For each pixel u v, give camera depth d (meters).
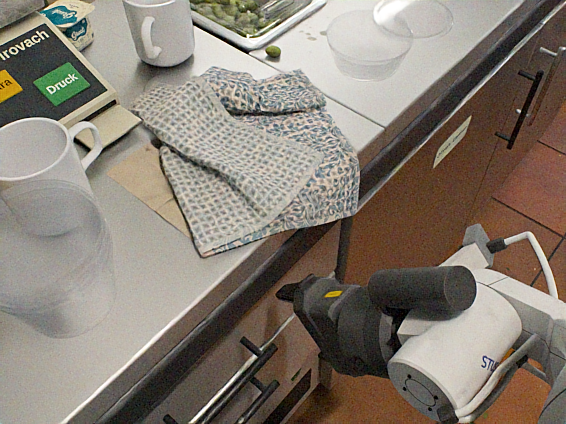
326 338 0.598
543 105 1.494
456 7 0.855
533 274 1.605
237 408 0.841
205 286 0.551
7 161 0.570
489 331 0.432
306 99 0.704
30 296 0.545
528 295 0.441
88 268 0.565
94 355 0.507
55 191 0.536
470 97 0.907
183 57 0.755
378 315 0.496
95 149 0.605
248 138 0.668
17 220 0.570
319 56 0.781
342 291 0.581
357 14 0.846
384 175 0.768
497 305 0.444
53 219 0.559
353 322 0.524
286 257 0.645
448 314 0.444
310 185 0.626
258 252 0.589
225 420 0.826
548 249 1.659
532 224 1.717
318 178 0.633
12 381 0.492
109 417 0.517
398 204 0.901
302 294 0.600
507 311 0.444
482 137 1.123
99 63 0.776
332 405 1.375
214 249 0.573
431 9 0.852
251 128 0.678
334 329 0.568
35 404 0.479
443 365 0.412
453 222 1.359
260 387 0.784
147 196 0.622
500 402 1.376
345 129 0.689
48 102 0.651
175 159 0.640
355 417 1.356
